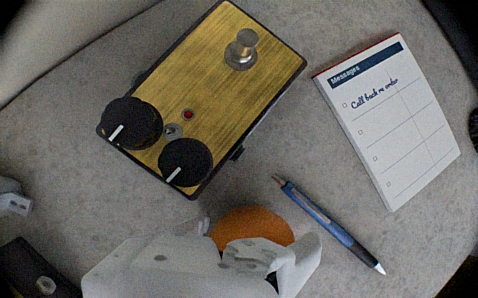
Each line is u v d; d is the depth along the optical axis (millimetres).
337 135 190
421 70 206
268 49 139
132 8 163
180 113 131
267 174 180
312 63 188
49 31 130
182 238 89
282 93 140
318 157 187
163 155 111
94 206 160
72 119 159
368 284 192
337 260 187
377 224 194
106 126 108
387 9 202
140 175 166
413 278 200
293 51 142
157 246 81
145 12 169
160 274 66
